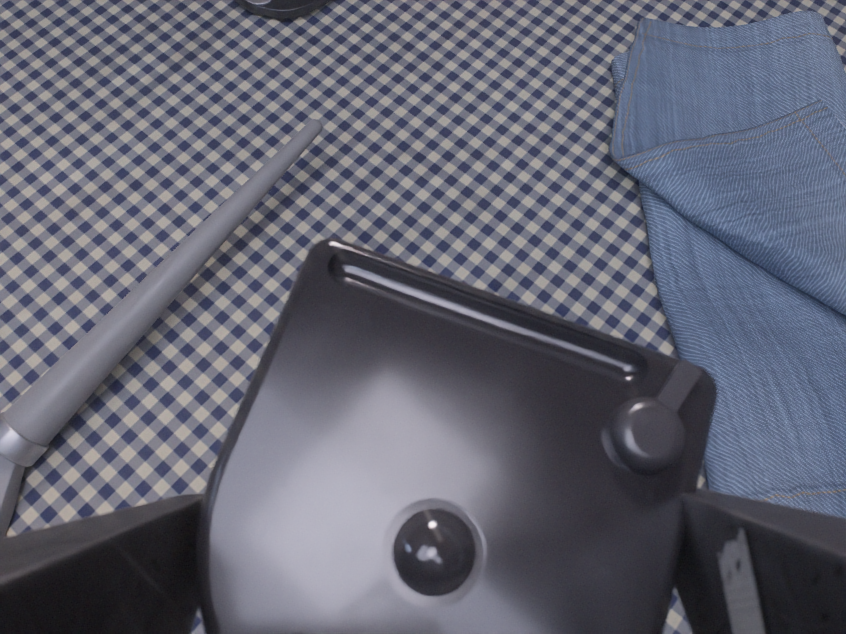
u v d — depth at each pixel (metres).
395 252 0.363
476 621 0.111
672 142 0.352
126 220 0.366
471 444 0.119
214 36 0.419
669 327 0.351
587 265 0.363
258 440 0.117
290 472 0.116
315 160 0.385
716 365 0.322
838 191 0.367
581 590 0.113
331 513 0.114
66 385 0.304
